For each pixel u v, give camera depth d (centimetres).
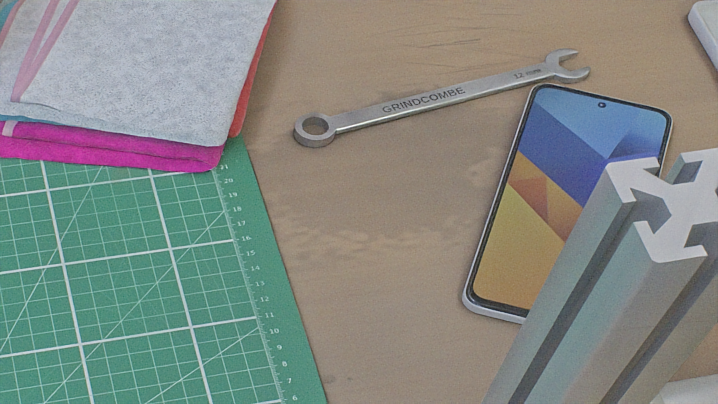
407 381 64.3
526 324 50.1
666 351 45.8
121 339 63.9
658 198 40.3
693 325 44.1
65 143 69.7
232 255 67.3
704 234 40.6
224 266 66.9
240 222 68.5
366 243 68.8
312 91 74.4
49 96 68.3
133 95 69.1
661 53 78.5
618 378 49.8
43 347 63.3
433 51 77.0
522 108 75.1
